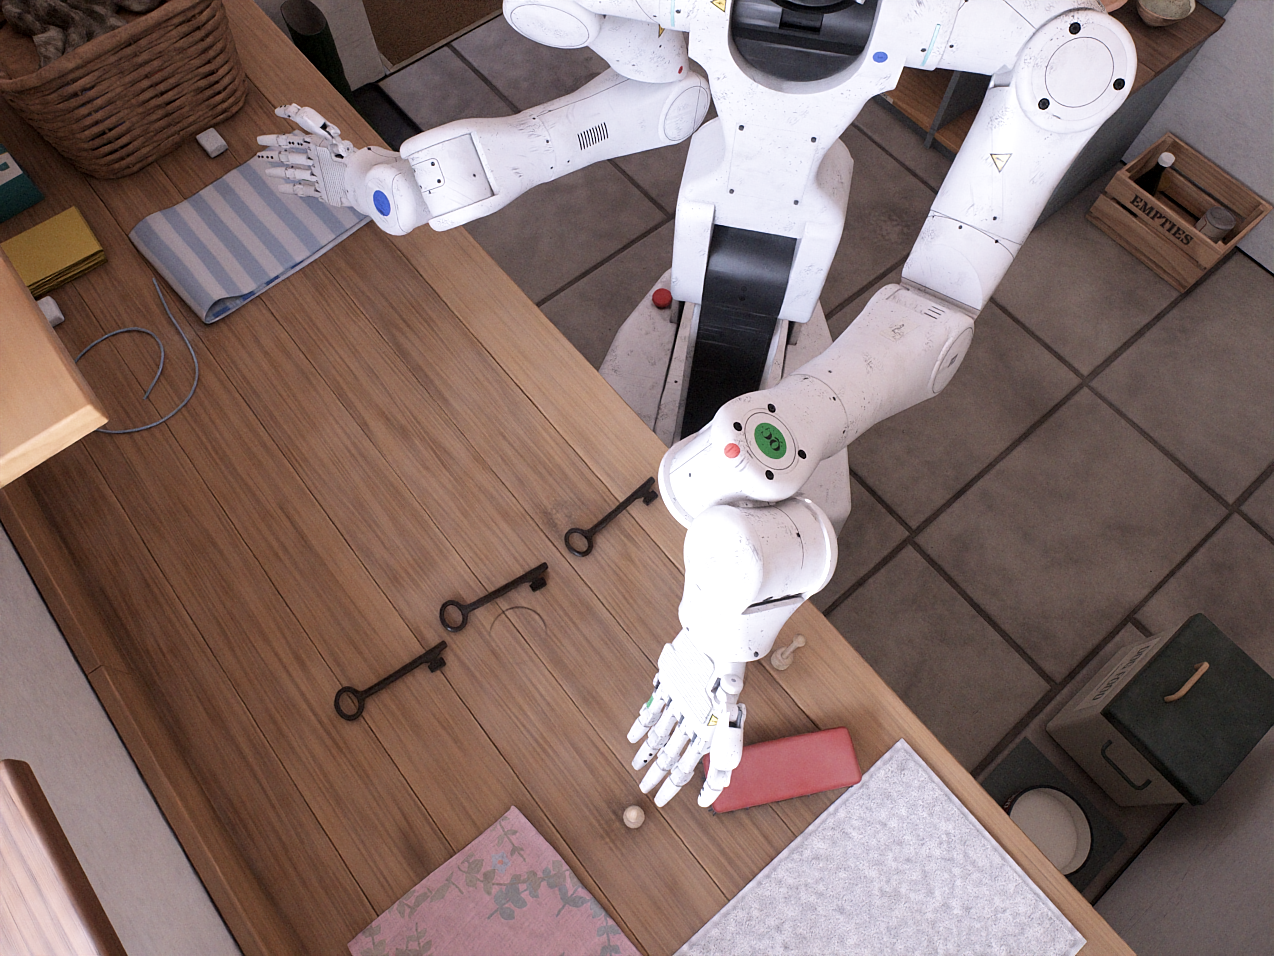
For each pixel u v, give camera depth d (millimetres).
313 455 1002
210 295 1056
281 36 1279
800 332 1684
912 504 1947
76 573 936
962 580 1877
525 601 933
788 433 639
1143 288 2190
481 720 883
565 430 1016
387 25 2552
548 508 977
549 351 1060
